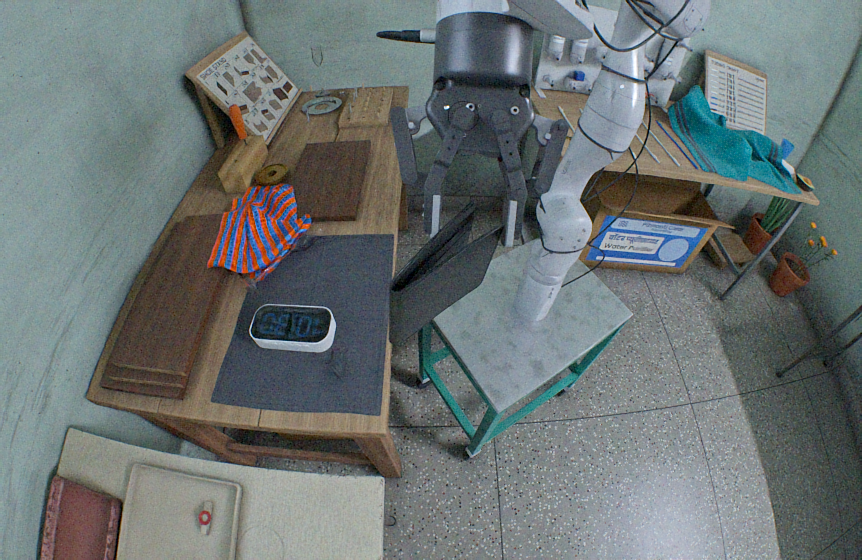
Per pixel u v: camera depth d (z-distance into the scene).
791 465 1.034
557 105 1.173
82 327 0.546
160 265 0.668
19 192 0.366
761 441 1.129
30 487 0.335
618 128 0.461
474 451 1.057
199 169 0.986
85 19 0.411
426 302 0.279
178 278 0.646
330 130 1.082
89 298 0.569
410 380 1.357
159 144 0.775
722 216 1.924
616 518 1.024
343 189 0.861
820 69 1.003
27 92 0.331
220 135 1.014
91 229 0.569
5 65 0.259
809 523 0.846
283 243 0.711
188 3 0.749
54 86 0.394
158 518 0.395
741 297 1.615
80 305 0.542
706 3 0.289
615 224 1.478
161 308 0.600
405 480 1.129
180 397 0.534
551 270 0.701
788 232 1.688
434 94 0.242
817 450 1.045
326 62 1.281
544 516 1.048
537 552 0.975
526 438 1.219
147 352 0.541
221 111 1.070
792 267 1.523
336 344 0.620
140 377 0.527
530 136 1.582
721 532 0.931
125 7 0.515
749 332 1.475
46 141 0.410
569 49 1.120
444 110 0.245
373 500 0.450
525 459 1.172
